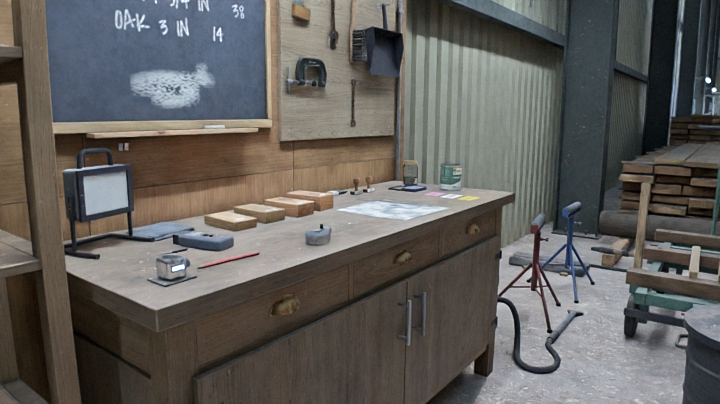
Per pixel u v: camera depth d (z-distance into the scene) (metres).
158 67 1.560
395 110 2.675
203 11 1.666
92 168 1.270
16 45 0.917
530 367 2.461
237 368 1.114
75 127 1.371
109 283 1.050
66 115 1.356
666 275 2.580
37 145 0.940
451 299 1.955
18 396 1.204
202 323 1.055
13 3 0.905
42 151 0.949
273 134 2.003
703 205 4.735
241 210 1.698
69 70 1.349
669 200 5.025
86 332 1.228
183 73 1.633
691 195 4.988
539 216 3.127
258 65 1.881
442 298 1.891
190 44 1.641
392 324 1.623
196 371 1.049
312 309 1.336
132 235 1.412
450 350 2.000
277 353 1.211
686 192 4.929
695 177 4.900
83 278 1.081
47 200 0.966
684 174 4.847
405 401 1.750
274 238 1.449
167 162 1.642
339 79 2.259
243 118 1.852
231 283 1.062
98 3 1.389
